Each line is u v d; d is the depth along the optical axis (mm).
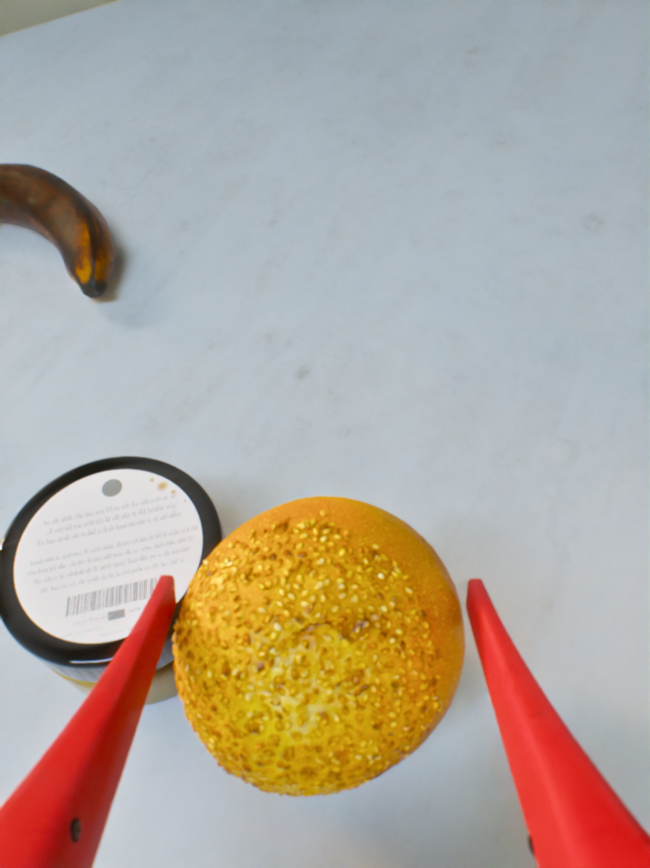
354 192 471
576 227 443
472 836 264
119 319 416
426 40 571
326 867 261
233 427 371
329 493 347
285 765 166
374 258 435
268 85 545
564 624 306
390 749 171
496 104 518
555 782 121
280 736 164
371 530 181
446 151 491
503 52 556
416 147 494
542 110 512
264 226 456
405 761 279
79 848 116
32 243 456
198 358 397
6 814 113
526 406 370
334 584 170
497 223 448
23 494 354
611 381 377
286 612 167
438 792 273
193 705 173
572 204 455
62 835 111
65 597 255
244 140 507
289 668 165
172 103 537
